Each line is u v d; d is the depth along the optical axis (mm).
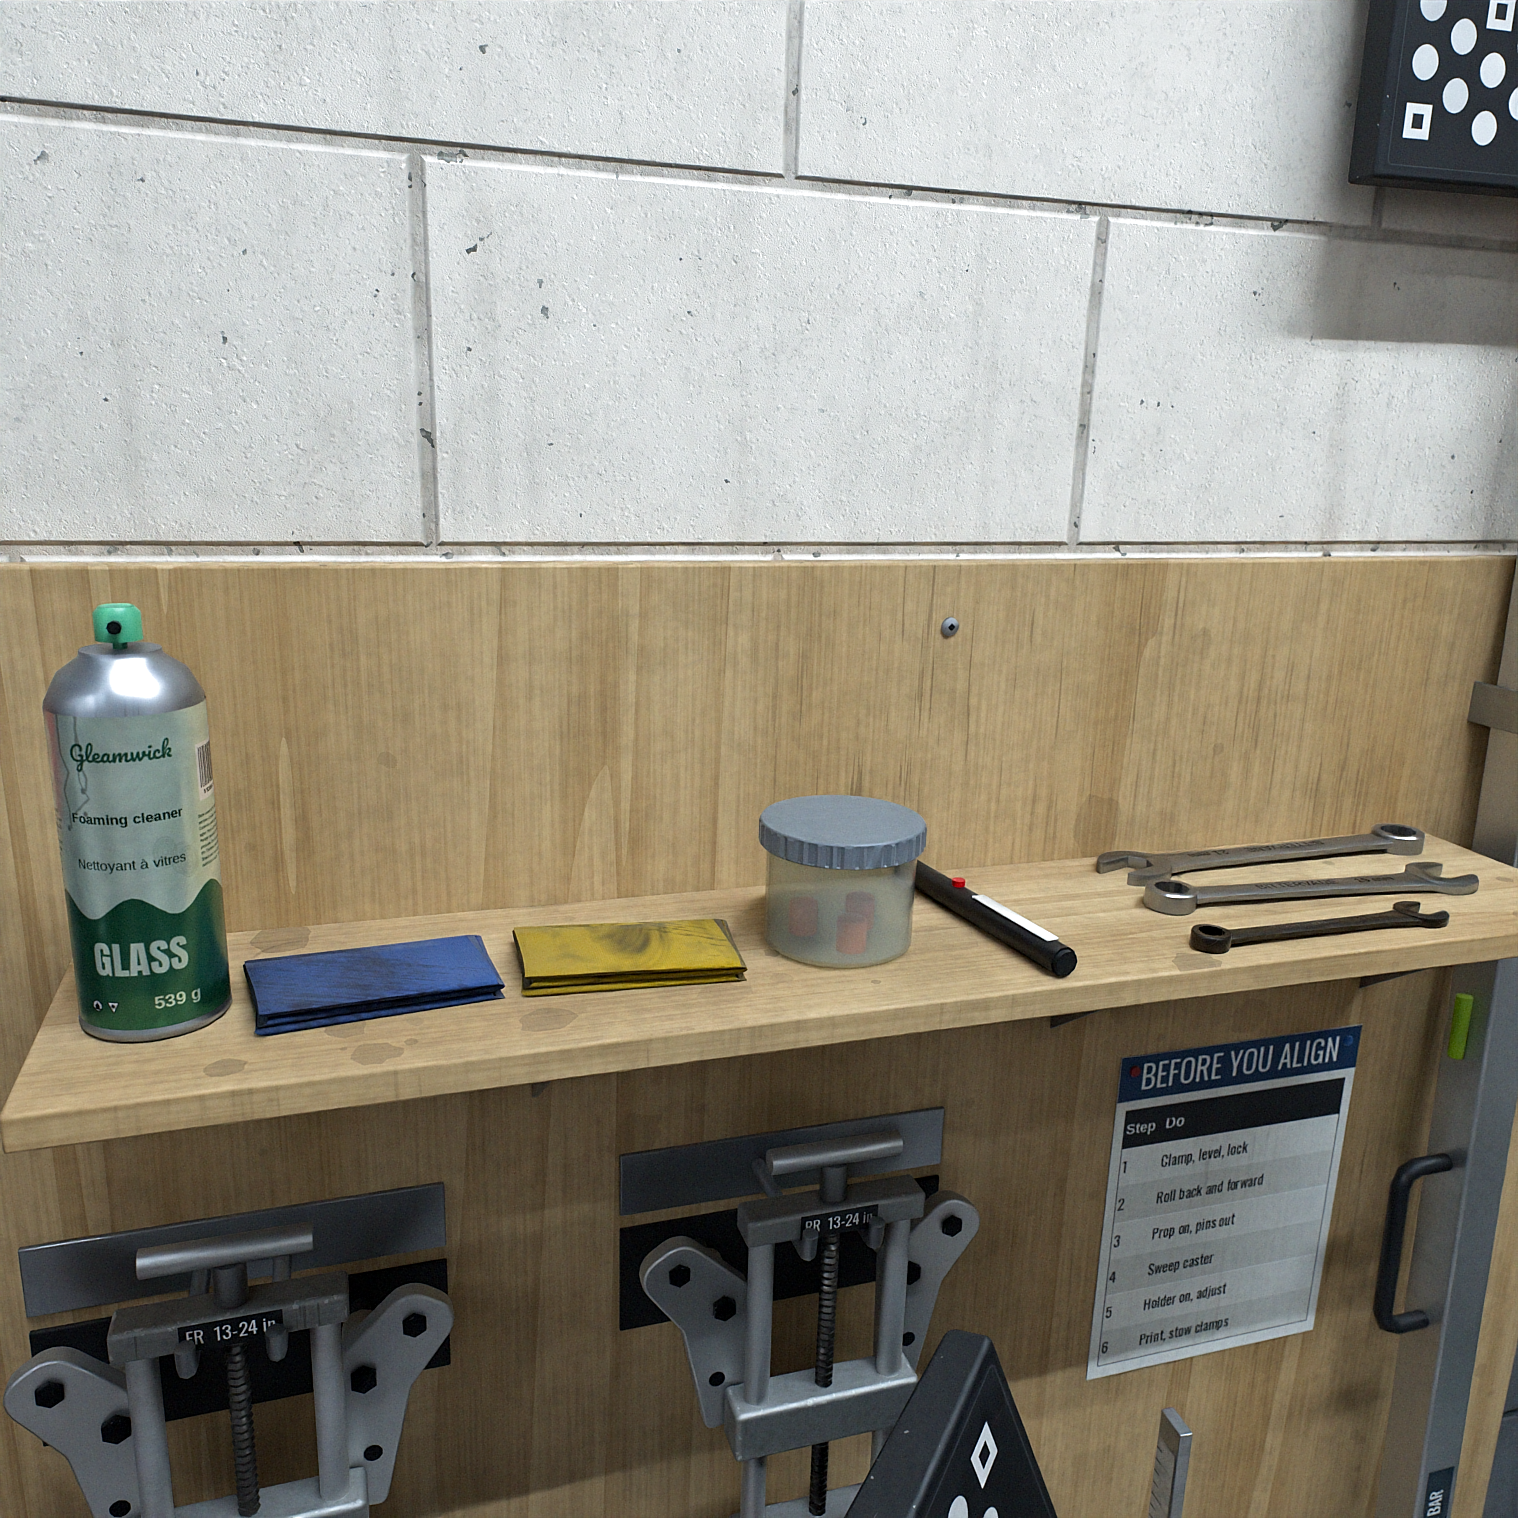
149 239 637
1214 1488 1099
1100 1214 978
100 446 654
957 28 733
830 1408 816
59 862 681
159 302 645
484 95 666
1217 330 834
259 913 721
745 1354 804
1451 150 789
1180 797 899
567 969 654
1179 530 865
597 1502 900
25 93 607
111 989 584
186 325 651
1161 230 804
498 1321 837
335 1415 715
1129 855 866
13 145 611
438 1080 586
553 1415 870
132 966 582
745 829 801
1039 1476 796
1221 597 866
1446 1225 1017
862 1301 928
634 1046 613
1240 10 783
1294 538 895
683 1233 860
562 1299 848
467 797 740
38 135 613
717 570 752
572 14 669
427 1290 747
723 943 692
